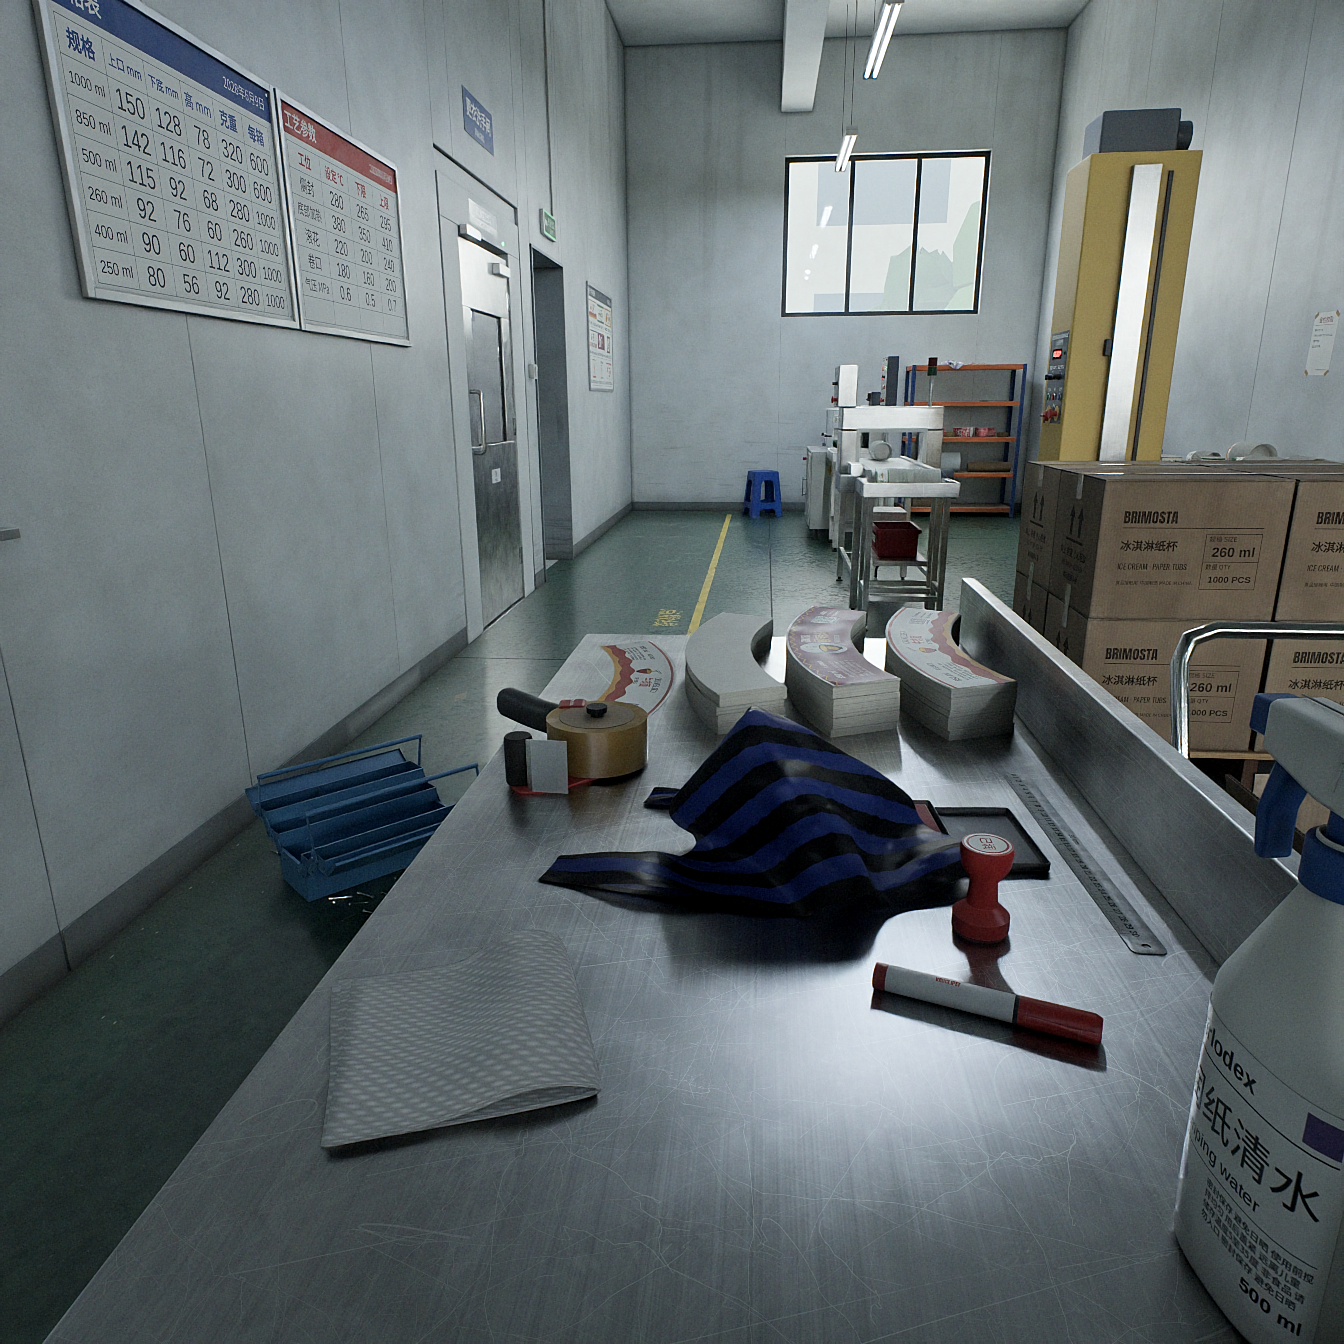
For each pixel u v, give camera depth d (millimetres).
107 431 2090
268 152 2720
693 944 662
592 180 7724
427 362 4049
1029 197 9203
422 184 3950
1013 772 963
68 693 1989
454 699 3834
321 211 3048
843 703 1059
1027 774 955
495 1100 500
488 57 4832
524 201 5596
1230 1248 384
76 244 1976
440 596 4273
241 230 2589
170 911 2246
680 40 9035
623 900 720
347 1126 491
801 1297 401
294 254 2864
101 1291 407
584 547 7692
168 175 2271
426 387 4043
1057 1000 598
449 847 808
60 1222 1397
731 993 607
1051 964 636
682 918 695
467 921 693
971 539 8129
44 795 1928
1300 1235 353
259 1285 409
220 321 2512
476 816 868
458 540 4510
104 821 2106
